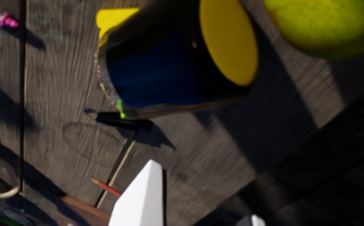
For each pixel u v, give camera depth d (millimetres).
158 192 97
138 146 565
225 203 2267
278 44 318
